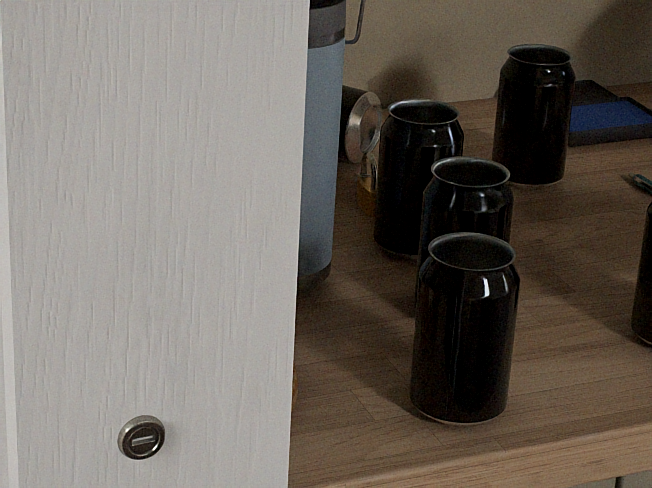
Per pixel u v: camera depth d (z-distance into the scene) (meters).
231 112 0.613
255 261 0.645
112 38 0.581
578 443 1.091
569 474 1.100
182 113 0.604
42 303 0.612
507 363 1.082
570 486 1.106
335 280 1.282
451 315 1.052
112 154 0.599
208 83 0.604
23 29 0.565
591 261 1.336
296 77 0.618
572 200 1.447
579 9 1.677
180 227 0.624
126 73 0.588
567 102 1.432
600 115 1.603
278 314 0.660
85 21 0.574
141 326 0.635
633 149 1.564
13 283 0.604
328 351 1.179
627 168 1.520
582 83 1.710
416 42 1.618
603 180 1.492
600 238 1.378
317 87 1.179
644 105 1.676
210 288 0.641
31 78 0.574
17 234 0.596
